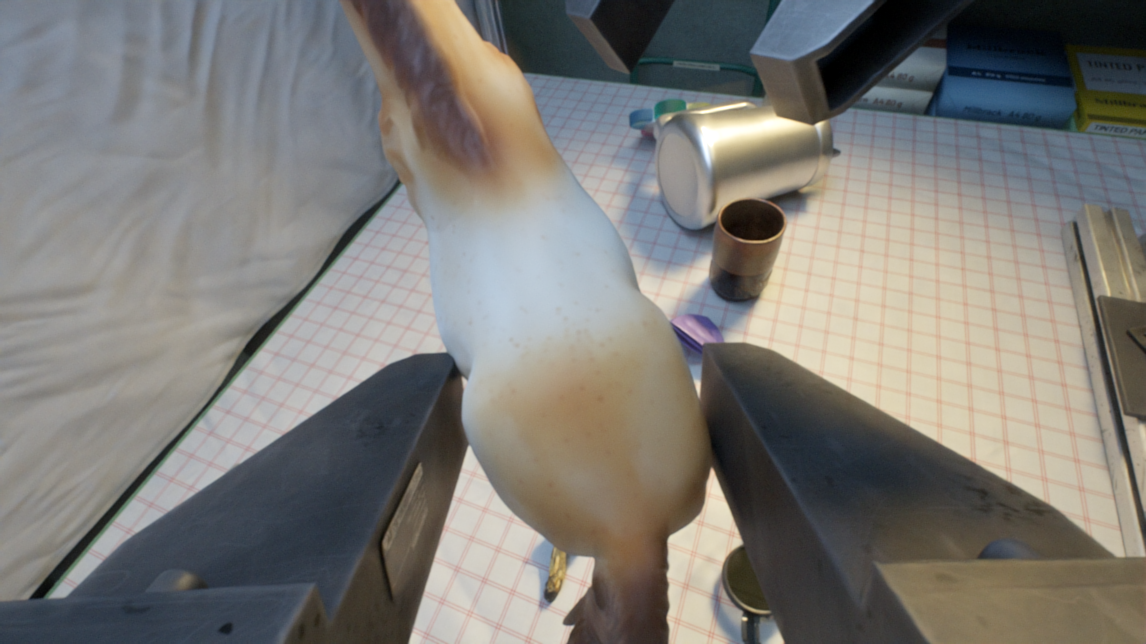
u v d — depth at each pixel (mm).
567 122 804
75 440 450
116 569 64
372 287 632
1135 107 970
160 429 516
